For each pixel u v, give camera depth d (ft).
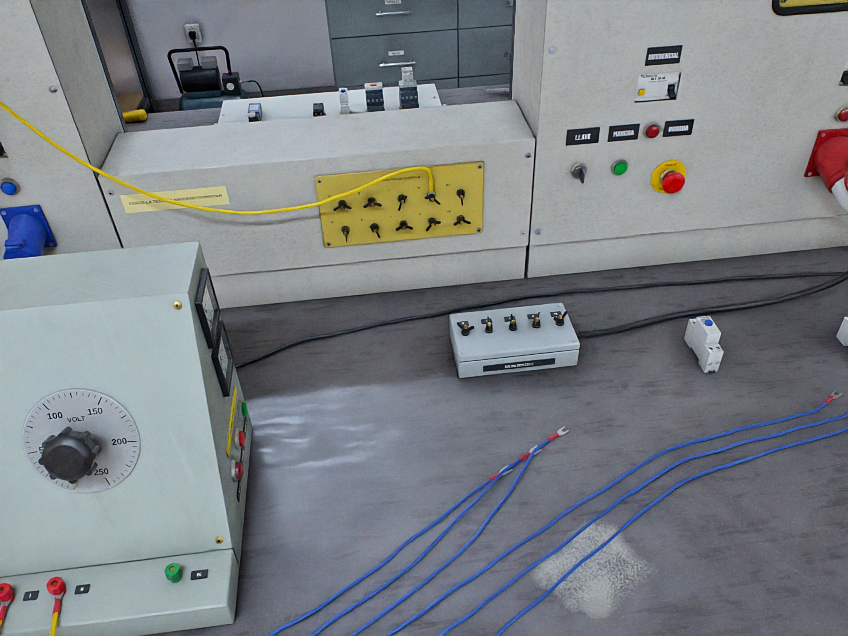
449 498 3.289
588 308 4.296
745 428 3.532
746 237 4.544
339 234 4.133
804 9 3.612
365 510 3.255
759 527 3.117
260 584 2.994
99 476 2.803
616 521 3.165
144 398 2.747
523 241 4.335
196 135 4.088
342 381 3.895
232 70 12.961
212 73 11.828
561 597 2.903
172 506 2.872
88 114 3.739
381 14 10.734
